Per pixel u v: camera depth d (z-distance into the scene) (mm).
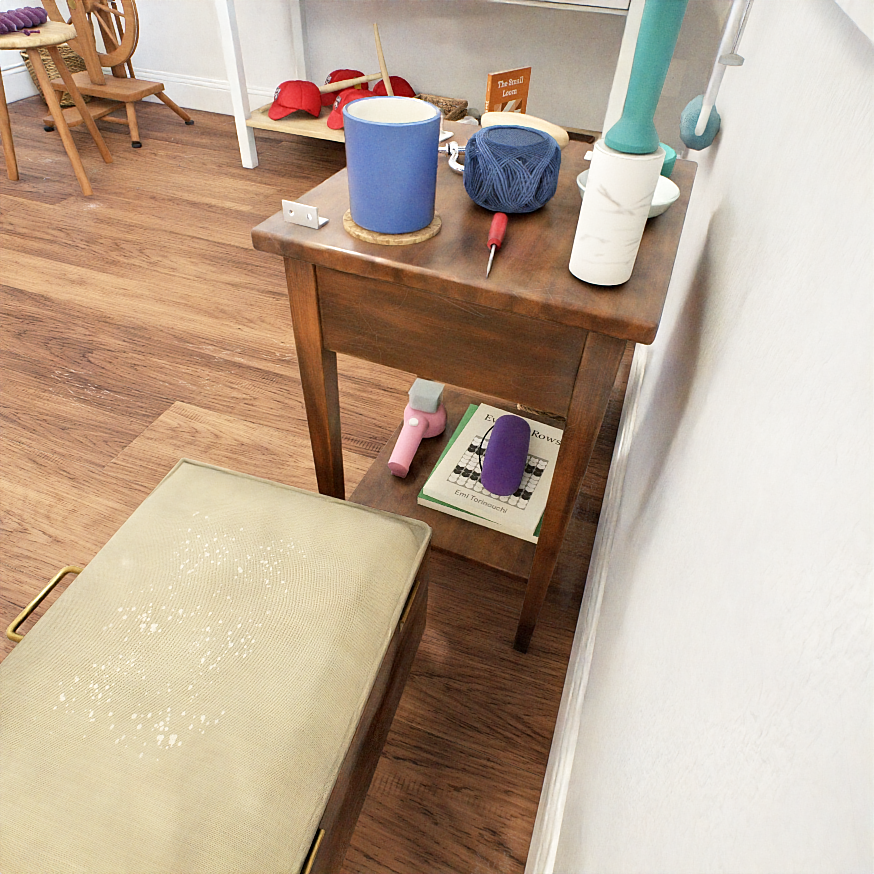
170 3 2560
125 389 1322
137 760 449
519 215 617
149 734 462
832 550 202
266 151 2445
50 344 1430
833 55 389
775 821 189
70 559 999
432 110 537
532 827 745
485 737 820
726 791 233
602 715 565
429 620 945
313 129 2139
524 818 751
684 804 276
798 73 488
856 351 227
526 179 581
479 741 816
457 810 755
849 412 218
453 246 559
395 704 717
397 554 623
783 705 206
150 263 1734
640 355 1300
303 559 584
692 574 378
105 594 549
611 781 445
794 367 293
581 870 463
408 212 546
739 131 765
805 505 234
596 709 611
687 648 343
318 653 521
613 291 510
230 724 470
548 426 995
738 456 349
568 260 549
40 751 452
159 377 1357
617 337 495
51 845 415
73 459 1163
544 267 537
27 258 1726
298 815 456
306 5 2382
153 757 450
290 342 1477
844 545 195
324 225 581
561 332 539
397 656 651
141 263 1732
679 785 290
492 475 857
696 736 286
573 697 750
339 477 823
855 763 156
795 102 468
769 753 206
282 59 2548
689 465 485
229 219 1968
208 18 2545
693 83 2112
